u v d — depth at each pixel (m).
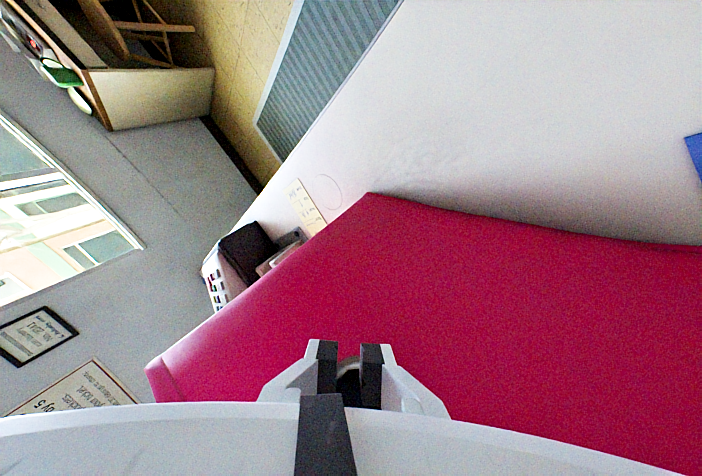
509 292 0.161
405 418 0.065
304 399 0.068
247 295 0.195
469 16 0.184
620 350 0.129
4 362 1.398
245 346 0.155
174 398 0.137
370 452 0.056
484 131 0.210
